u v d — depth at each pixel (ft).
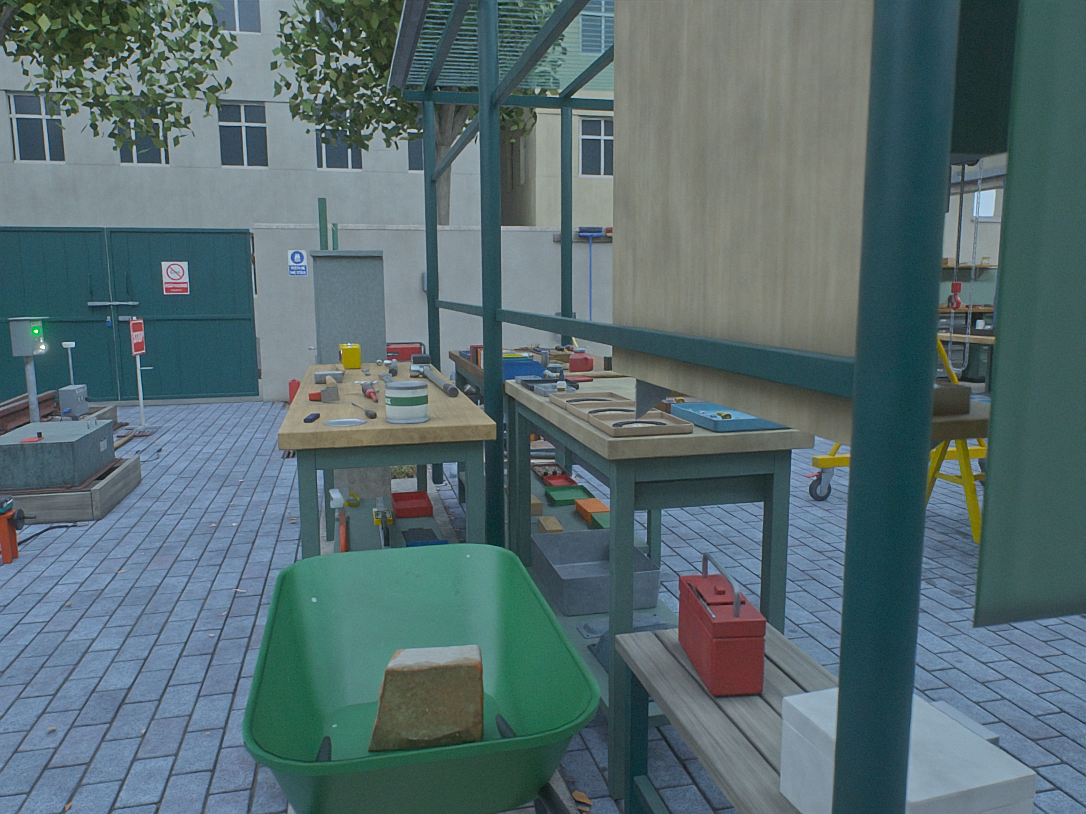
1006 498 2.530
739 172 3.694
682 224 4.340
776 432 6.058
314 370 11.339
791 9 3.218
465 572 6.173
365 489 12.904
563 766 6.747
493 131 9.058
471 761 3.723
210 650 8.958
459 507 14.721
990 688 8.034
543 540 9.549
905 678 2.557
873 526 2.498
